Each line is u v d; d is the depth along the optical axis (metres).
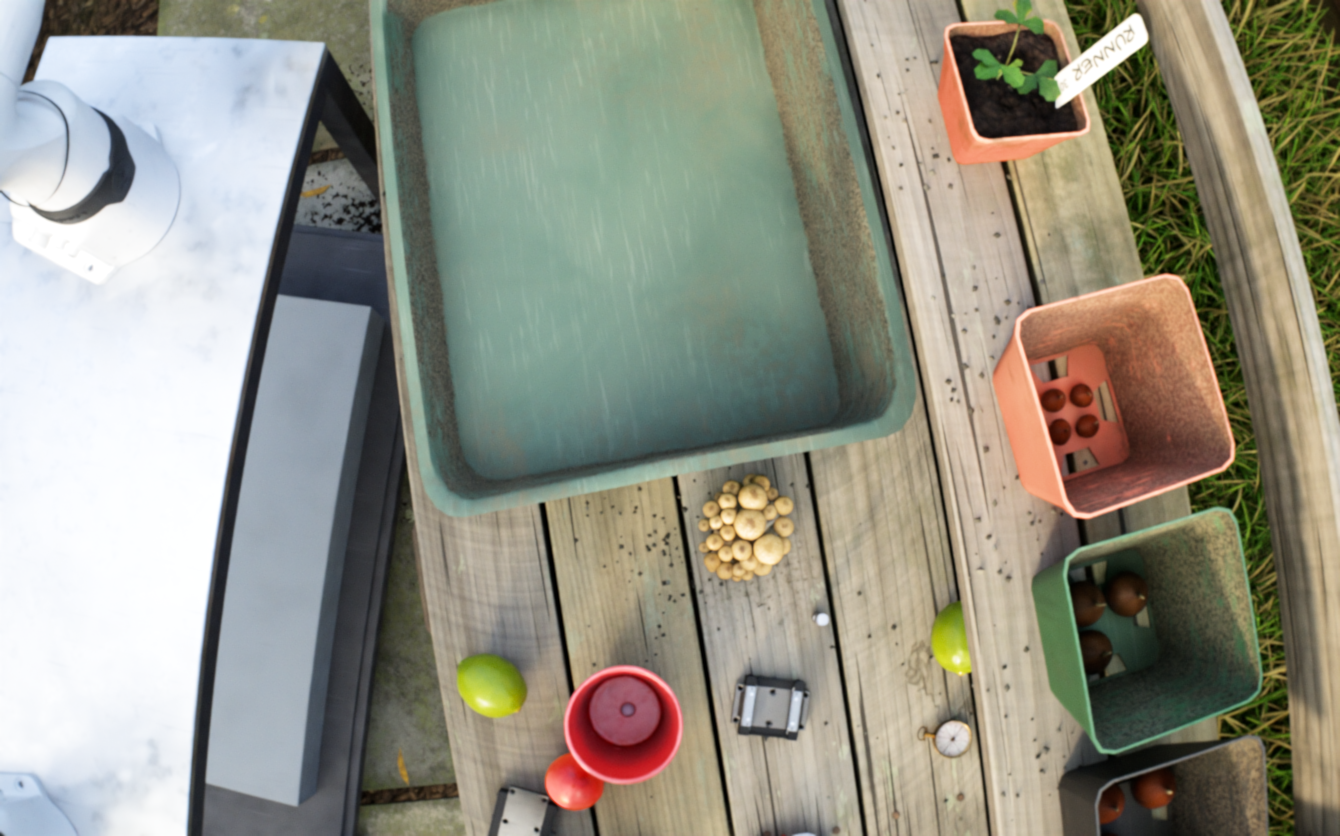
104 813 0.905
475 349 1.029
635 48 1.083
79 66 1.028
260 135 1.017
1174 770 0.655
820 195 0.992
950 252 0.717
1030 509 0.690
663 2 1.092
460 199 1.052
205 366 0.979
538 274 1.042
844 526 1.015
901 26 0.744
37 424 0.965
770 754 0.979
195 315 0.987
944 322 0.709
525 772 0.971
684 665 0.991
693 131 1.069
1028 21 0.622
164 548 0.950
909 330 1.047
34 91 0.775
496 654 0.988
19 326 0.980
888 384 0.888
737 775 0.975
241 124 1.019
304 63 1.031
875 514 1.017
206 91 1.024
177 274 0.993
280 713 1.528
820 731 0.983
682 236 1.051
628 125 1.068
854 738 0.985
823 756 0.980
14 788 0.894
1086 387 0.684
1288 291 0.601
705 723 0.983
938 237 0.718
